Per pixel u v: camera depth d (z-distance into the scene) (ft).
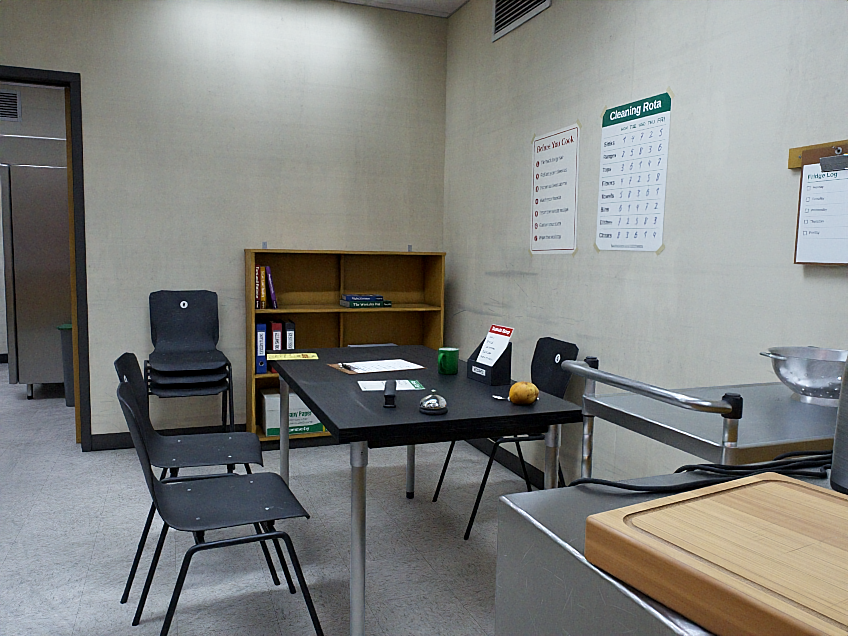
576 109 9.974
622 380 4.338
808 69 6.367
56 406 16.228
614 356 9.223
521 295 11.628
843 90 6.042
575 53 9.974
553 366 10.161
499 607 2.586
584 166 9.808
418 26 14.230
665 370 8.277
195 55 12.721
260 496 6.639
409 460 10.524
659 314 8.361
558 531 2.253
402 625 7.013
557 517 2.373
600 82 9.413
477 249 13.251
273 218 13.542
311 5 13.397
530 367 11.380
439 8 13.858
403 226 14.552
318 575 8.055
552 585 2.221
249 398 13.078
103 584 7.744
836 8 6.091
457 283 14.198
